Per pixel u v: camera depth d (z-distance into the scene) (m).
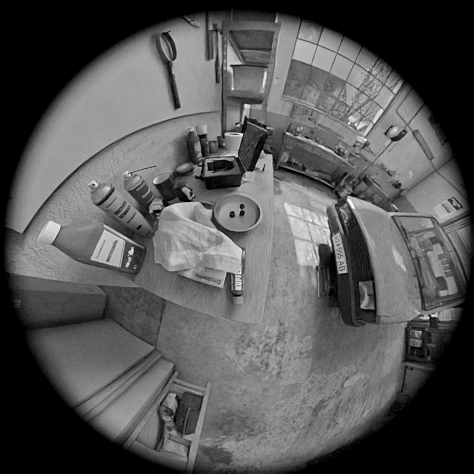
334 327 0.859
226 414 0.389
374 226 0.607
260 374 0.658
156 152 0.267
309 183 2.096
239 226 0.310
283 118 1.327
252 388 0.574
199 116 0.367
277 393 0.530
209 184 0.356
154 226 0.300
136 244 0.223
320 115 1.002
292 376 0.626
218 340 0.816
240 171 0.353
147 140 0.207
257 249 0.293
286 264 1.201
